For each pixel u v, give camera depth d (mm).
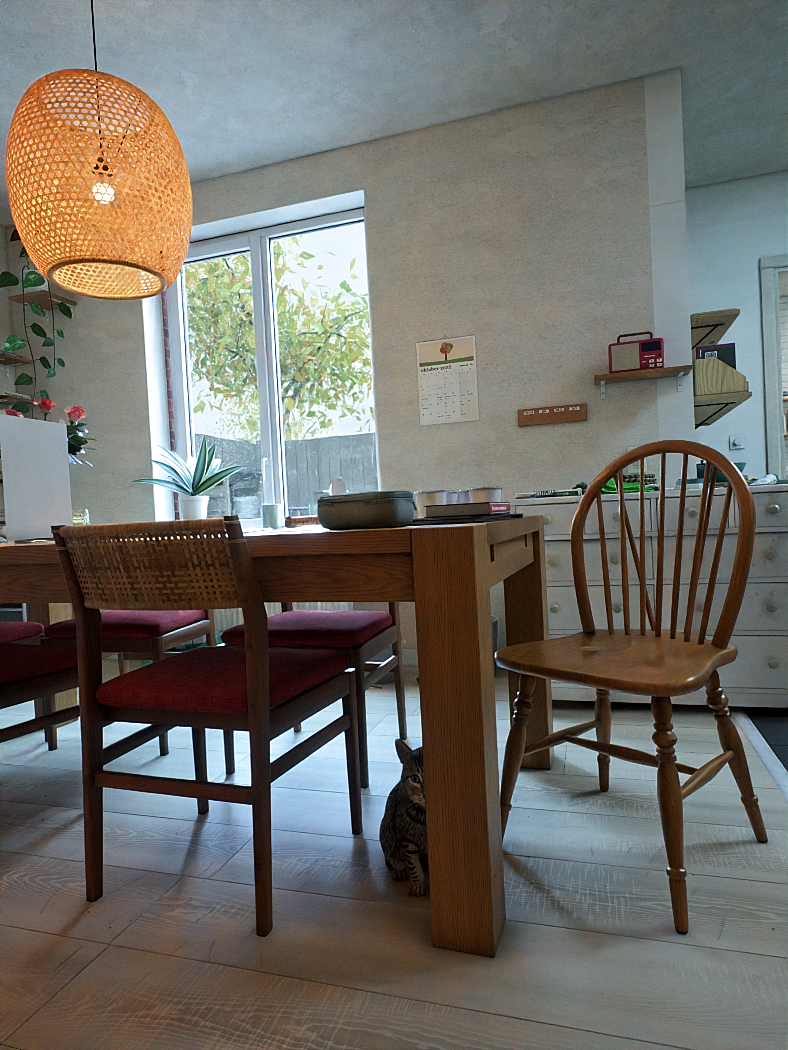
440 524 1369
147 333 3811
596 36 2675
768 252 3910
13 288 4060
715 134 3442
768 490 2260
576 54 2775
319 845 1570
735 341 3982
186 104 2969
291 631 1955
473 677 1133
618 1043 950
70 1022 1046
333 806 1779
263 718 1257
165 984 1121
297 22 2515
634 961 1117
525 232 3119
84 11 2407
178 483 3984
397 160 3293
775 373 3911
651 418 2985
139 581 1273
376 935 1223
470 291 3209
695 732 2197
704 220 4007
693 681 1209
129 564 1267
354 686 1615
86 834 1385
